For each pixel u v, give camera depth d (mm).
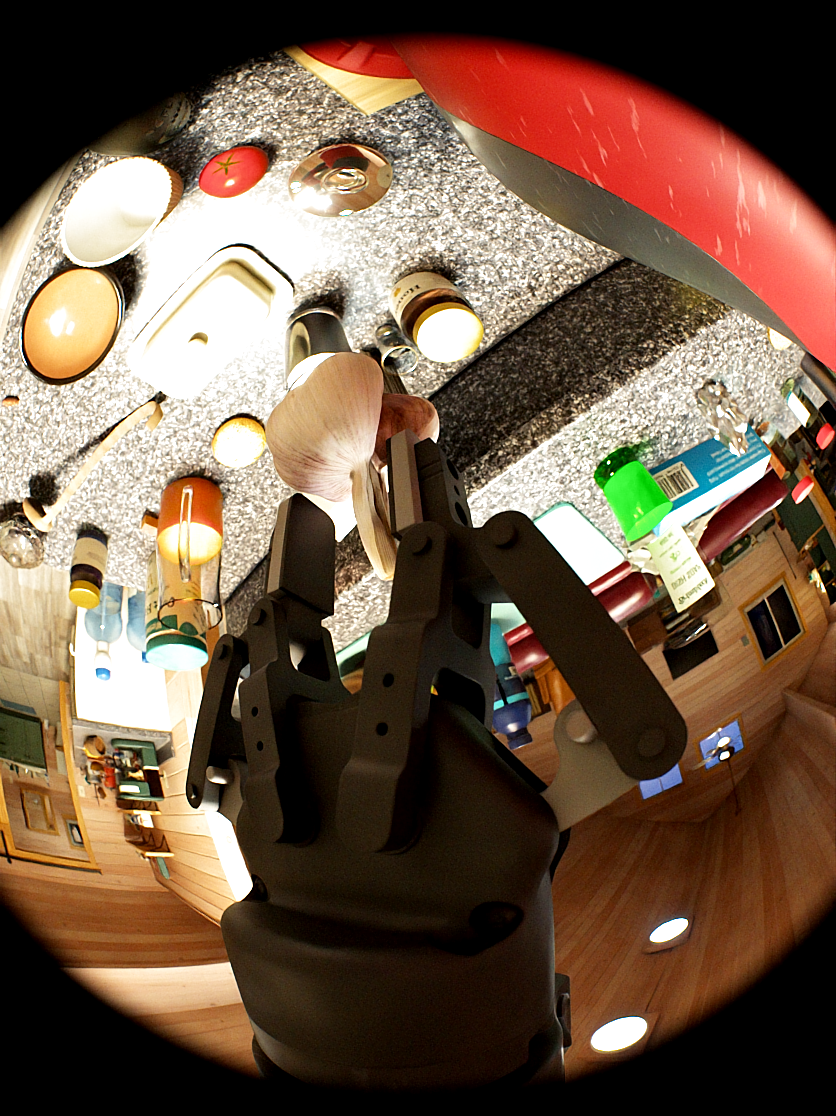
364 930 51
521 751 7482
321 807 76
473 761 67
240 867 1346
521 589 75
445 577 86
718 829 3612
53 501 425
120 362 324
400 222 305
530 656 1993
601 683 59
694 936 1493
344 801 65
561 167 51
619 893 3148
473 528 93
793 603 4590
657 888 2994
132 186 134
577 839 5084
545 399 430
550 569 73
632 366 329
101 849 2026
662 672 6102
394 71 100
